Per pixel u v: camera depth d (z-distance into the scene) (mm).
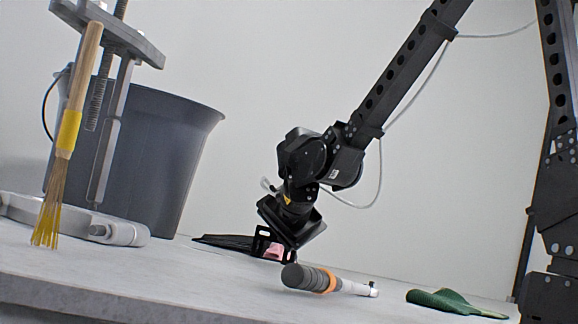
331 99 2007
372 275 2084
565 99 958
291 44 1942
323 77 1992
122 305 503
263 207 1388
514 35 2313
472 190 2256
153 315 514
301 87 1962
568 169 866
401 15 2102
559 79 967
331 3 1993
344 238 2047
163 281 645
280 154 1342
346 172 1246
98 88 961
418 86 2141
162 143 1342
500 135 2301
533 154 2375
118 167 1319
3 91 1609
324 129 2001
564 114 918
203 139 1425
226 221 1881
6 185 1623
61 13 858
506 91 2305
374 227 2092
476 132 2253
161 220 1371
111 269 636
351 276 1692
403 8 2104
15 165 1630
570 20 968
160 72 1781
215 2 1837
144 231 971
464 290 2263
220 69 1853
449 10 1122
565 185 865
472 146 2248
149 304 513
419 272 2176
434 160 2181
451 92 2200
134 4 1741
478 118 2254
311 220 1391
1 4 1595
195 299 571
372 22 2057
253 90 1898
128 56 1021
